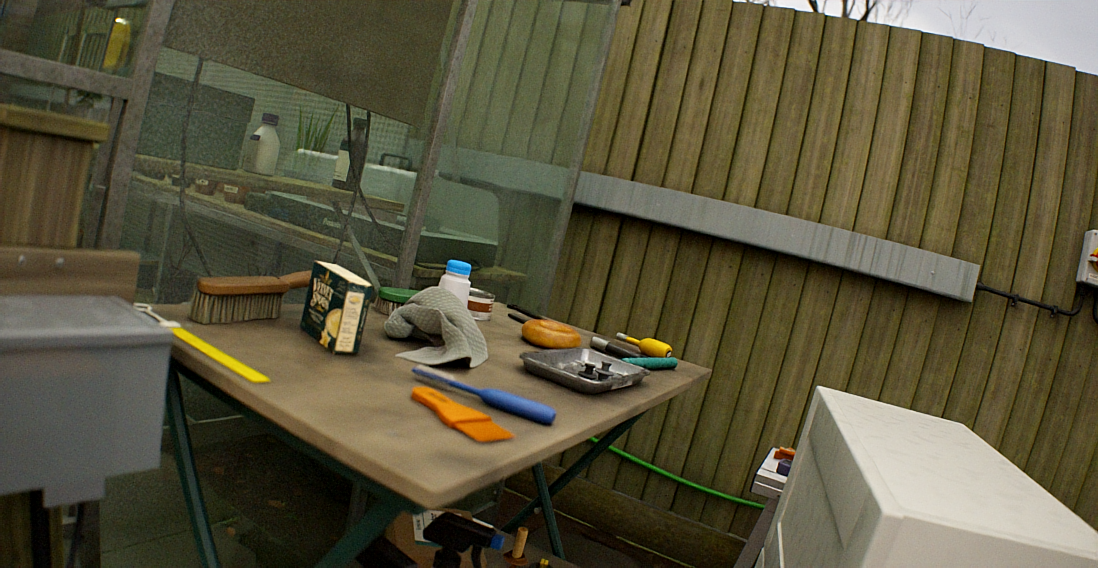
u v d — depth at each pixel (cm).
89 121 50.5
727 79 200.4
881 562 60.7
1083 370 147.3
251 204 176.8
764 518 151.6
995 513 64.7
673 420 205.8
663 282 208.3
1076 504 145.8
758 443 193.4
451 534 82.0
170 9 71.8
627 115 215.7
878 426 103.3
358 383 67.4
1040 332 154.7
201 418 105.4
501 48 238.5
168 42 75.3
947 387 167.0
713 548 196.8
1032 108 155.7
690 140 205.5
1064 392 150.1
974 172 165.3
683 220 198.8
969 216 165.9
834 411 108.5
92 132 51.0
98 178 70.8
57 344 41.7
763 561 129.1
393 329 89.2
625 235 215.3
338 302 76.0
